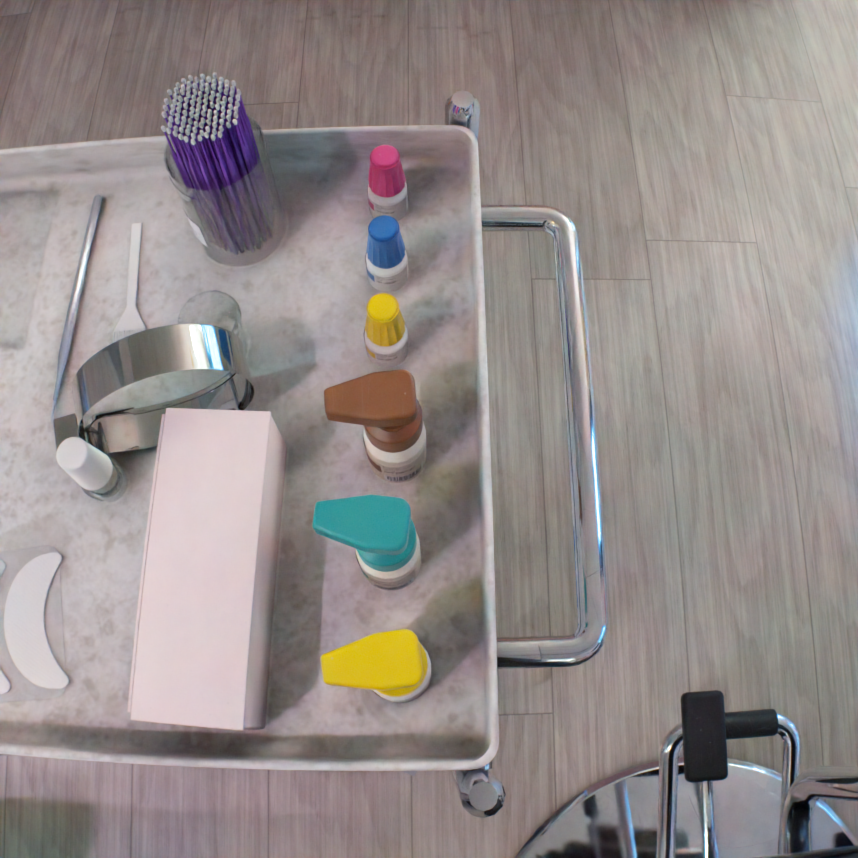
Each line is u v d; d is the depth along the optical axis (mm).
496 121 1453
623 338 1319
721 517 1227
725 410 1281
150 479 417
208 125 374
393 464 386
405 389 344
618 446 1263
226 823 1089
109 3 1562
